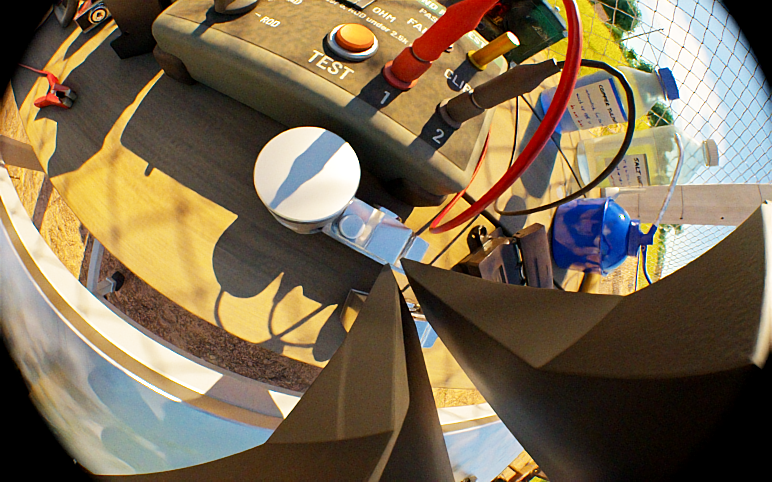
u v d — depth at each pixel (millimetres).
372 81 82
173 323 505
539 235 148
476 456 169
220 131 103
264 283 116
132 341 69
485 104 76
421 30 91
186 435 55
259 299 115
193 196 98
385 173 120
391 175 120
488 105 76
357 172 86
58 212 238
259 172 73
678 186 368
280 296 120
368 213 107
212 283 103
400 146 91
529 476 1333
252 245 113
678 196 363
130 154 76
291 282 123
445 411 183
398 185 122
